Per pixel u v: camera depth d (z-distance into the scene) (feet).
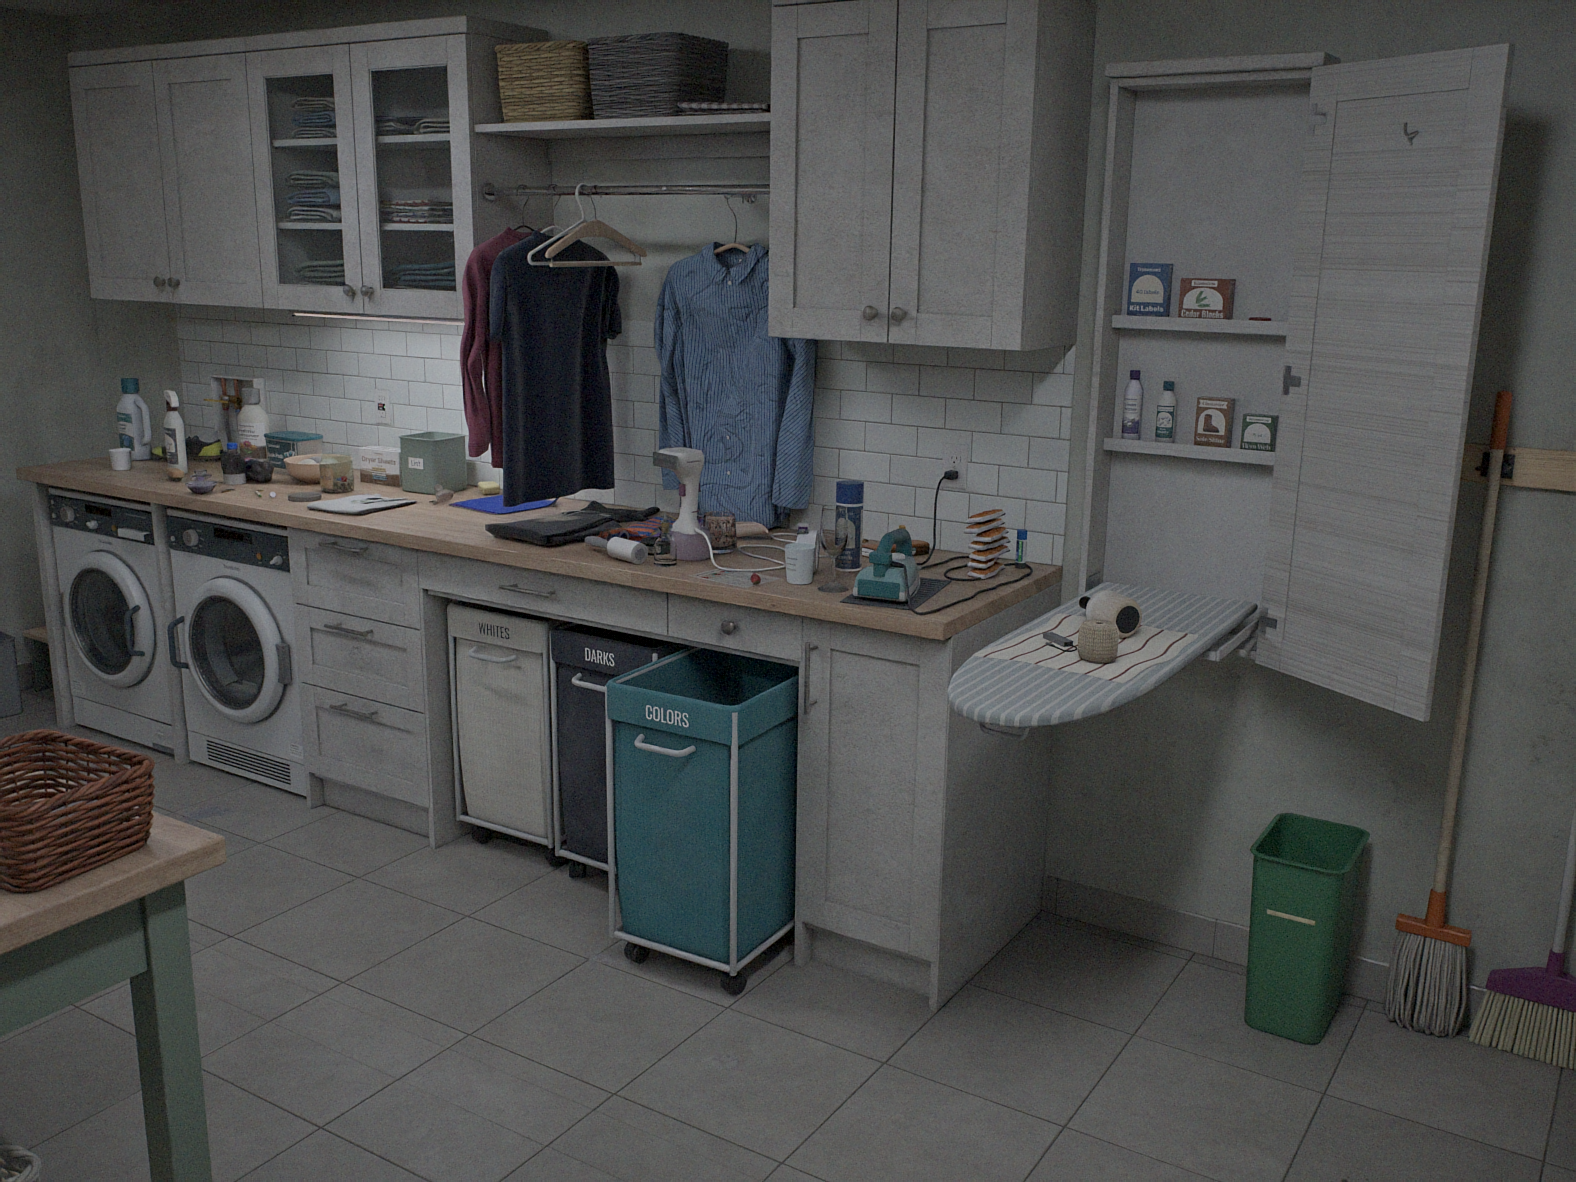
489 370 12.531
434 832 13.273
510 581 12.100
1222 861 11.314
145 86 14.843
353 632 13.099
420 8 14.050
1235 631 10.858
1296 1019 10.241
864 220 10.703
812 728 10.712
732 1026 10.394
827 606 10.258
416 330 14.900
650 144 12.826
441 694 13.100
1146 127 10.483
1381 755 10.495
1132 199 10.640
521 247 12.210
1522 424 9.577
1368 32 9.615
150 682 15.438
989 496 11.754
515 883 12.637
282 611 13.988
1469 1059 10.098
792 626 10.629
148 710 15.563
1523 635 9.826
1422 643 9.030
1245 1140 9.153
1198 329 10.372
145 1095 6.533
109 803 5.999
